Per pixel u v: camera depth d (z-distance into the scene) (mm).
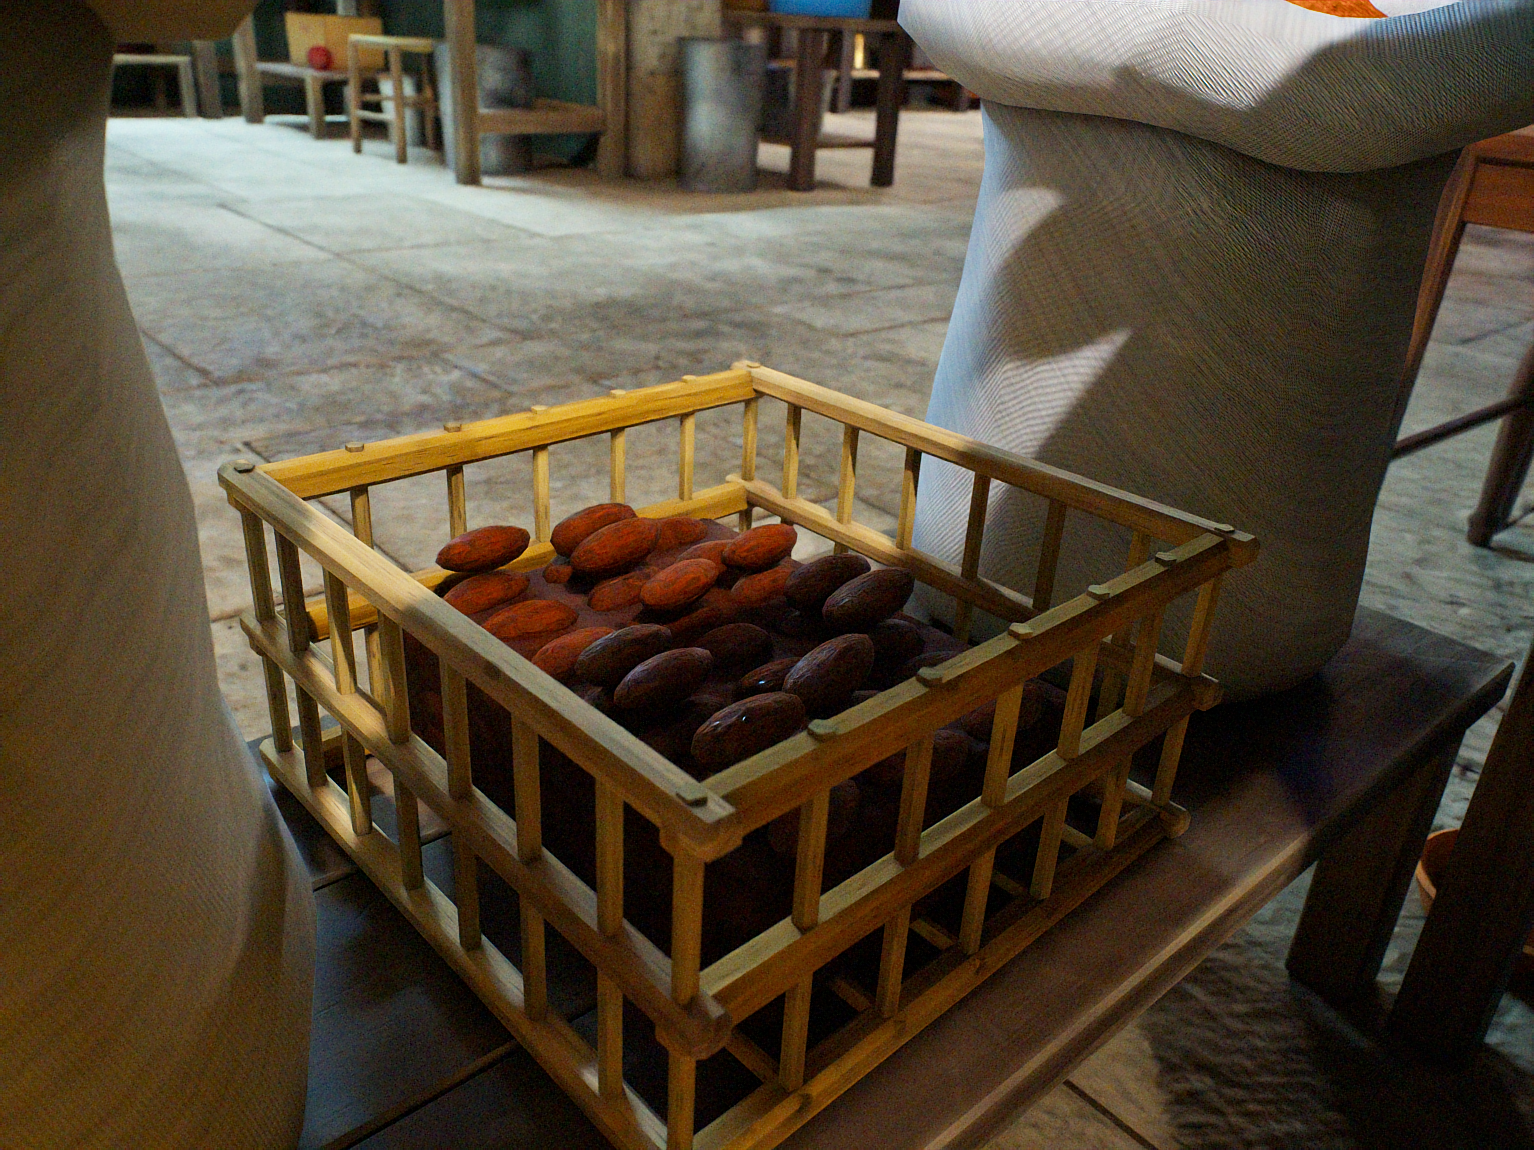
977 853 343
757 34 6805
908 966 387
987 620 554
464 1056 344
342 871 414
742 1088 340
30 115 176
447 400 1598
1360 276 470
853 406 509
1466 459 1617
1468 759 928
